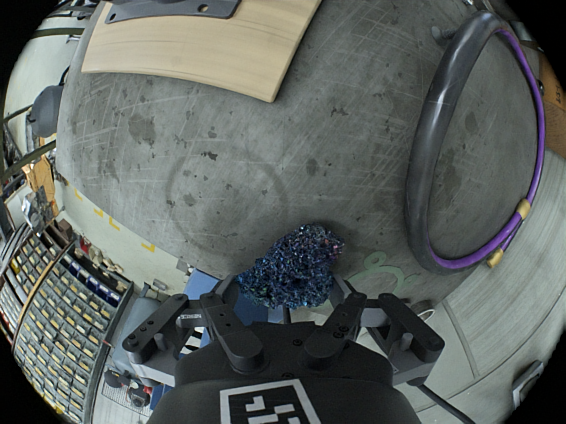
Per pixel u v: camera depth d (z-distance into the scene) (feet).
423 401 0.428
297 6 0.173
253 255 0.463
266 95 0.255
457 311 0.617
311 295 0.394
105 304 3.717
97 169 0.325
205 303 0.309
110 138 0.292
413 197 0.326
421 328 0.197
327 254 0.403
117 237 4.023
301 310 1.859
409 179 0.319
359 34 0.216
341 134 0.318
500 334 0.300
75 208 3.487
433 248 0.480
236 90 0.251
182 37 0.189
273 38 0.206
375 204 0.394
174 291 5.146
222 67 0.227
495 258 0.487
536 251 0.267
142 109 0.273
